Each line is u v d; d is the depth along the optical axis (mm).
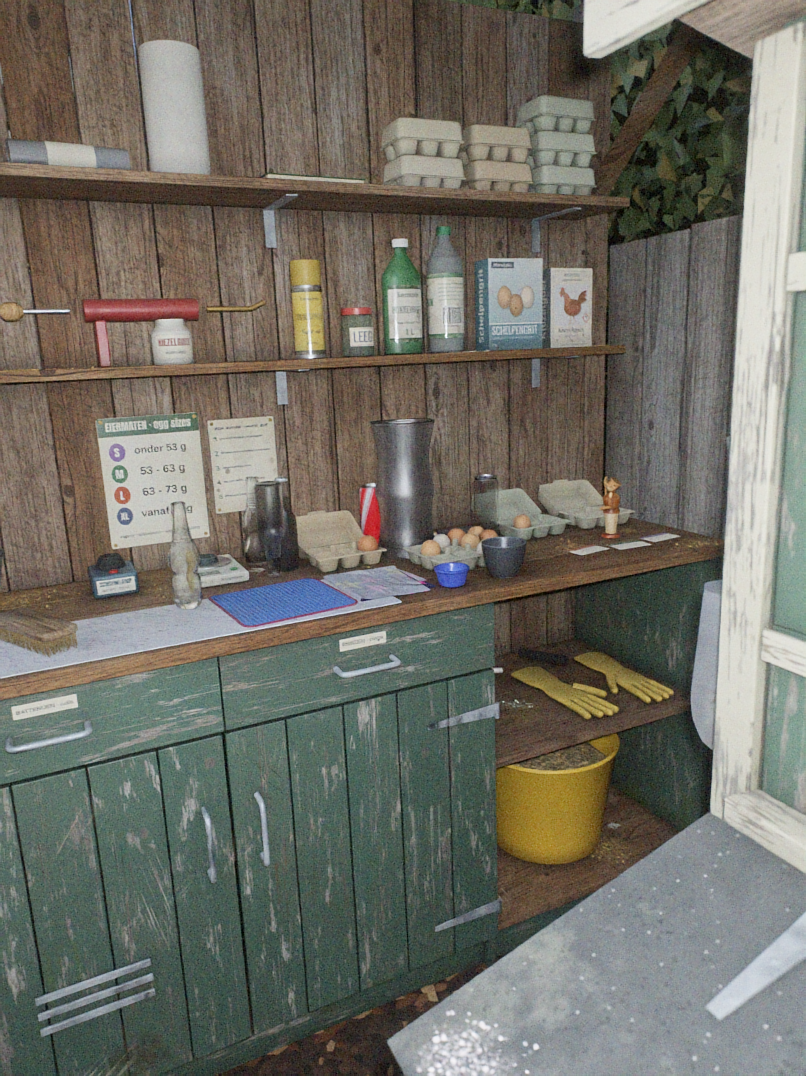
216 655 1280
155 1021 1373
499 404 2049
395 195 1614
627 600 2061
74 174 1357
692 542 1770
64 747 1216
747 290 648
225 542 1801
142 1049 1372
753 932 606
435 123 1670
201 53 1590
